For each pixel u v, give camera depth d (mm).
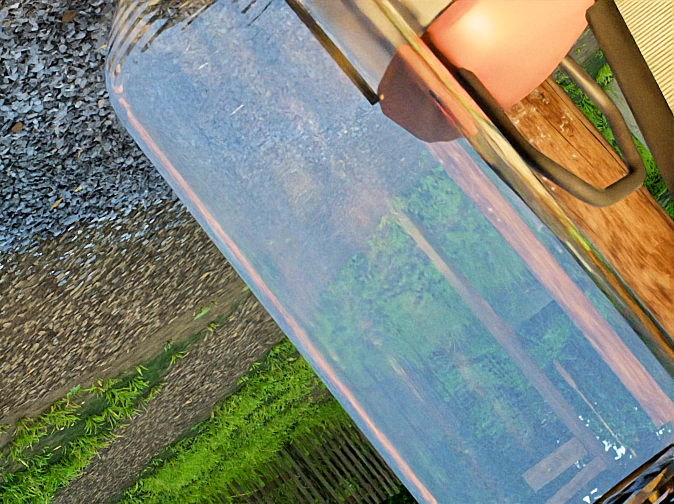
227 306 5296
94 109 2736
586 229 3270
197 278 4562
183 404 6555
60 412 4759
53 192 2981
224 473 10542
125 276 3932
